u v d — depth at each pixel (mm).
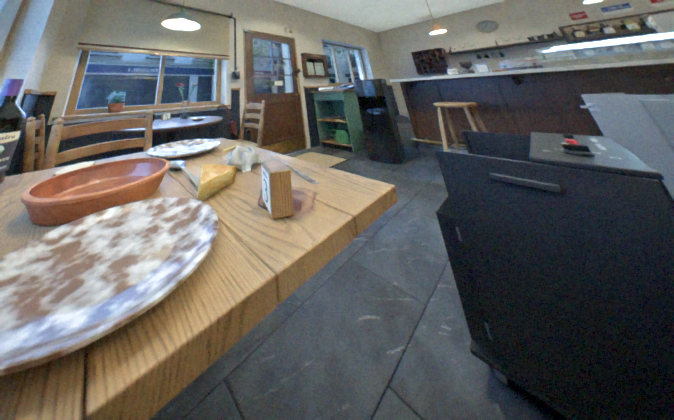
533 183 514
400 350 602
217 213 302
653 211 409
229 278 193
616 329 416
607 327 423
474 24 4090
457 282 597
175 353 140
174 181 425
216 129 2126
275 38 3093
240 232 257
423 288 784
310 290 797
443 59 4122
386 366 569
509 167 556
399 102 4857
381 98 2413
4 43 1112
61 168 548
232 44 2587
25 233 276
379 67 4954
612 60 1520
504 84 2047
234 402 516
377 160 2197
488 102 2109
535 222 510
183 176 451
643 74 1526
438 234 1065
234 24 2704
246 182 404
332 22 4262
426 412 485
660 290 392
